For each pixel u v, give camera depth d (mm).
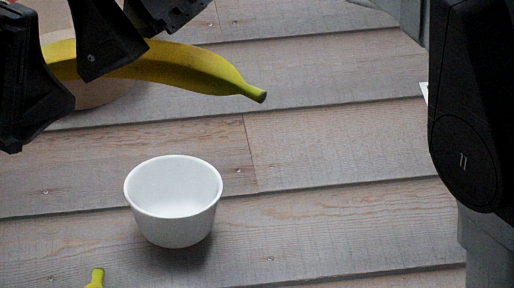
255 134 1415
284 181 1361
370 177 1364
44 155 1394
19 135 950
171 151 1396
